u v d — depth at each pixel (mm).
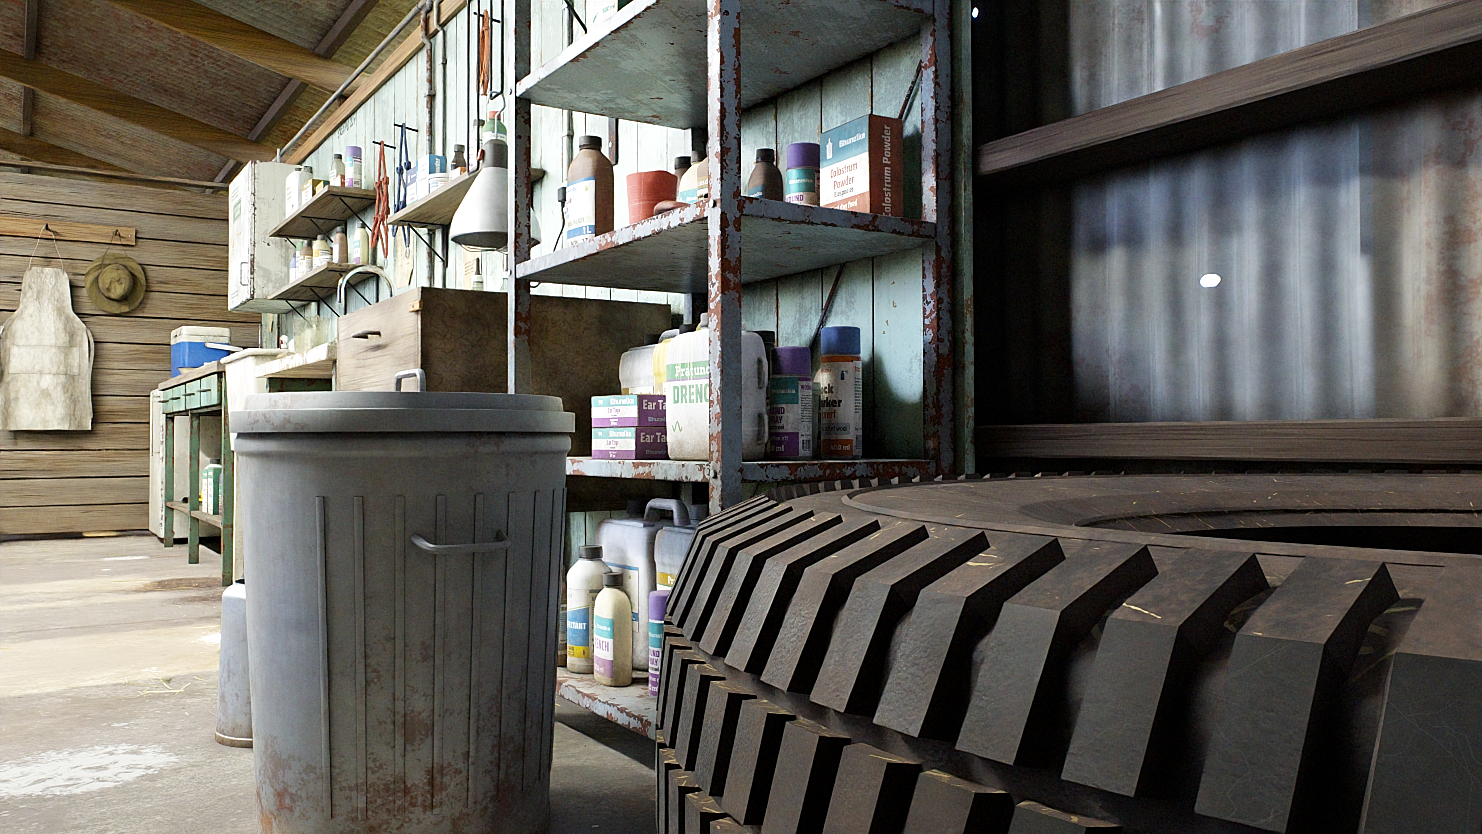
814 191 1972
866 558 380
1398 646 249
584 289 2977
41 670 2716
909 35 1885
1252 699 251
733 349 1569
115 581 4405
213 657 2873
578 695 1946
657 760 527
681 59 1999
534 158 3273
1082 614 296
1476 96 1341
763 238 1775
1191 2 1659
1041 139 1689
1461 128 1353
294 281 4989
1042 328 1872
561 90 2174
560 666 2144
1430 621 242
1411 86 1347
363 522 1379
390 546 1383
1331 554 318
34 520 6251
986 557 341
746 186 2325
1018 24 1939
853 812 332
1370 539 857
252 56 5185
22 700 2402
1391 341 1413
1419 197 1384
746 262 2015
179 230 6681
